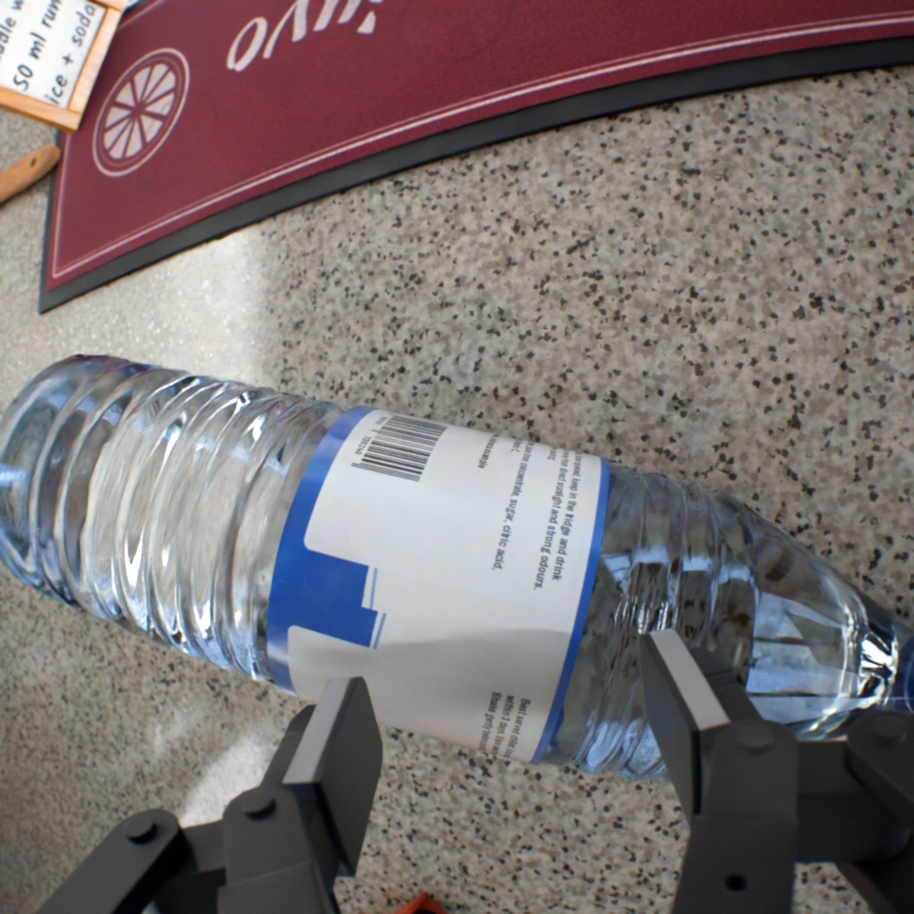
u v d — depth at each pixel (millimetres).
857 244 194
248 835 79
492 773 235
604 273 230
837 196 197
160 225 318
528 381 239
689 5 215
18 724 363
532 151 243
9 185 383
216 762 289
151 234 320
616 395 226
